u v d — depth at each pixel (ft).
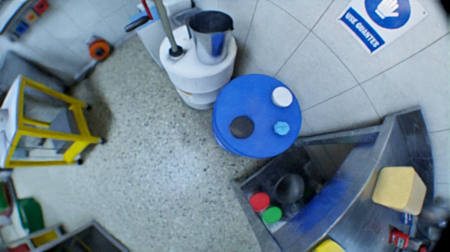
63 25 2.091
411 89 0.448
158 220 2.955
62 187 2.978
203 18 1.408
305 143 2.274
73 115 2.797
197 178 3.243
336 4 0.664
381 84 0.735
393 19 0.320
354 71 0.953
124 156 3.329
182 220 2.978
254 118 1.698
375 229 0.449
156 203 3.070
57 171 3.099
